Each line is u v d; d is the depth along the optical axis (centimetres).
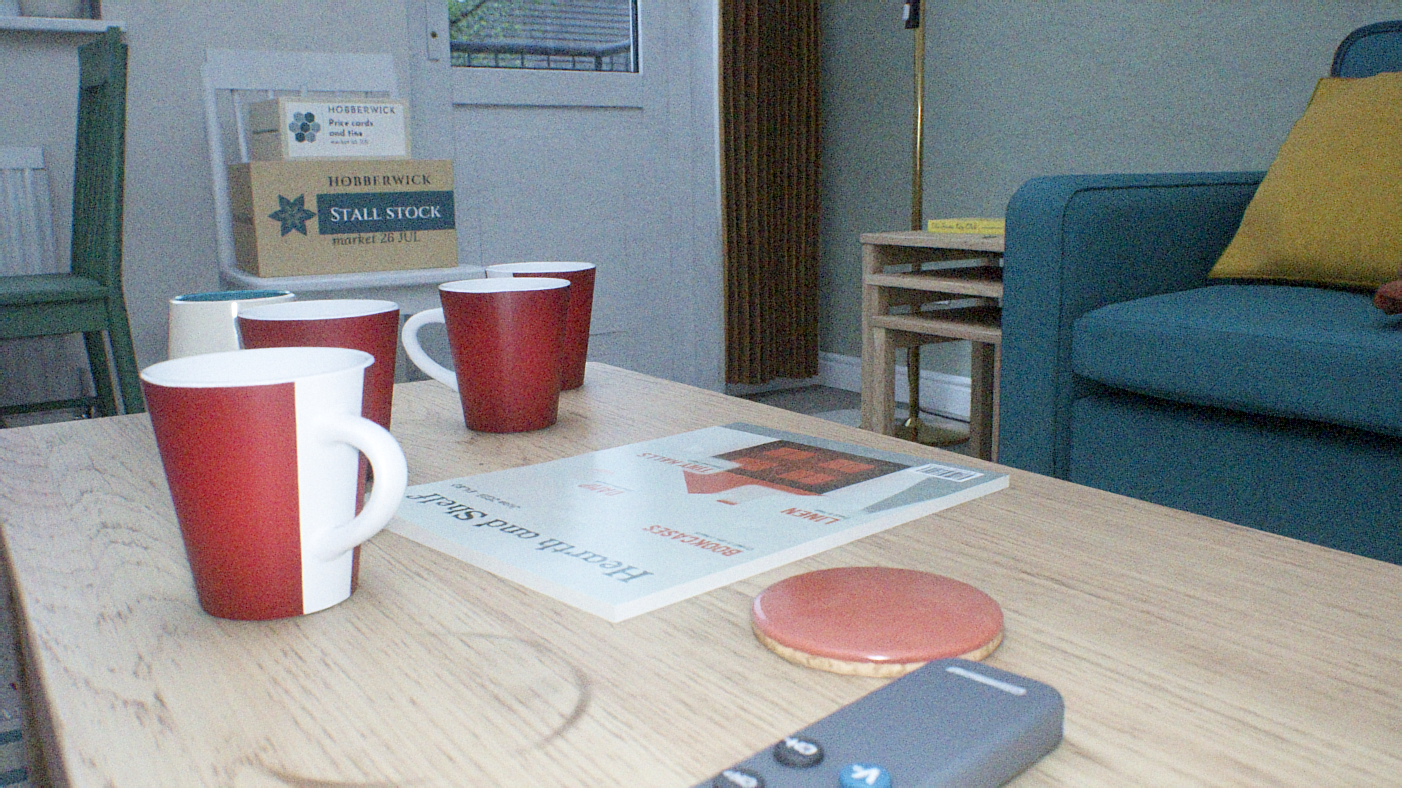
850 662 41.2
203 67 230.5
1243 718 37.5
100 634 46.2
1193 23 239.5
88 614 48.4
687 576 49.8
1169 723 37.3
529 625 46.5
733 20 308.8
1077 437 170.3
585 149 318.4
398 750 36.5
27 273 229.4
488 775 34.9
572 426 83.1
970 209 296.1
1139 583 49.9
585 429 82.0
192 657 43.8
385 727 38.0
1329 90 184.9
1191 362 148.9
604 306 328.5
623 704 39.4
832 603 45.8
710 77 322.7
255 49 254.7
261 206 206.0
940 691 36.0
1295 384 137.7
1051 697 35.6
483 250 306.6
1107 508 60.9
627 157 326.4
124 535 59.2
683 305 339.9
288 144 208.1
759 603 45.9
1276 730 36.7
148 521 61.5
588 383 100.0
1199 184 183.0
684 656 43.3
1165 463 158.4
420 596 49.9
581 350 97.0
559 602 49.0
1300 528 143.4
